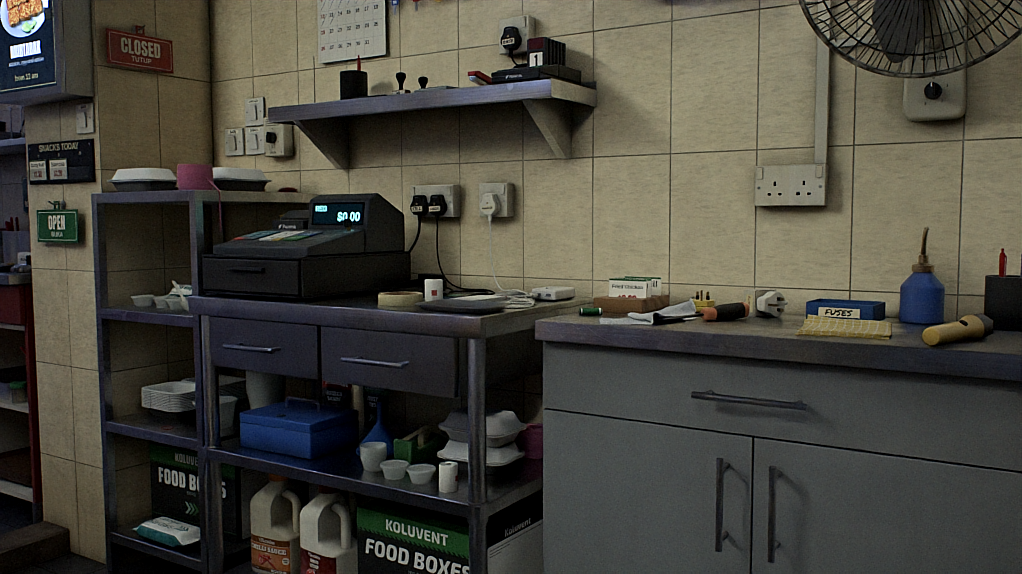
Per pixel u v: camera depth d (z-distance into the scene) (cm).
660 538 164.6
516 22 214.9
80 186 258.2
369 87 246.8
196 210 222.9
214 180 238.2
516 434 199.8
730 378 155.0
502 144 223.8
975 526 135.2
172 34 270.3
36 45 248.8
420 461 207.5
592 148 210.0
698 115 195.0
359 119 249.7
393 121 242.9
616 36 204.5
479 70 226.1
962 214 167.8
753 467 154.9
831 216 181.0
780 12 183.7
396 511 205.3
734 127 190.8
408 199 241.9
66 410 270.6
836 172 179.9
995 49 146.0
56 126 262.9
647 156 202.3
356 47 246.7
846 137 178.3
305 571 217.7
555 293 199.9
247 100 273.2
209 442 220.9
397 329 182.0
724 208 193.2
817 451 147.6
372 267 220.4
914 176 171.9
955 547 137.0
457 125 231.1
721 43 191.1
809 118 182.0
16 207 352.8
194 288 224.9
